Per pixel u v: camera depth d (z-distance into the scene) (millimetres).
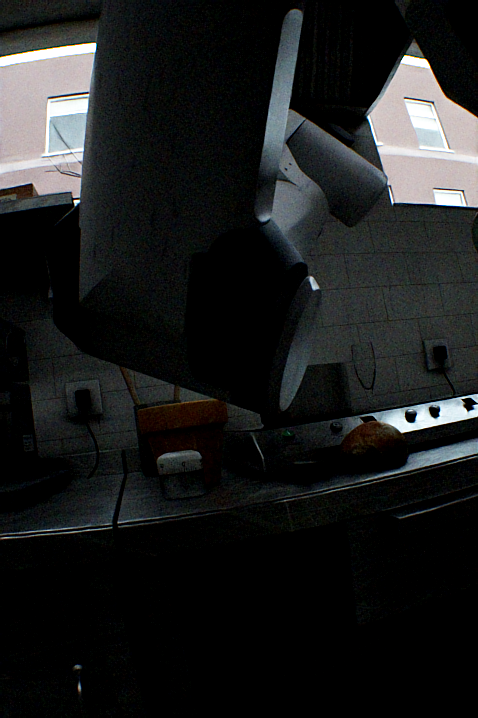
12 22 1324
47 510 676
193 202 189
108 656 544
